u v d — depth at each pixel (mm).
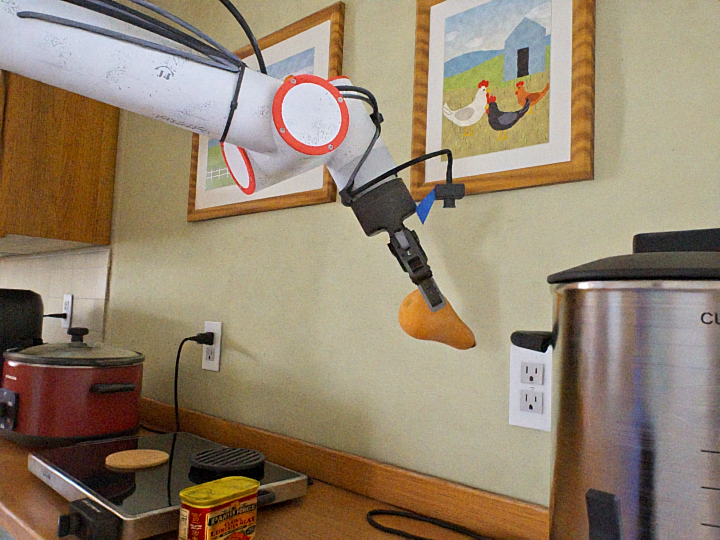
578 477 456
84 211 1689
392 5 1027
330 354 1058
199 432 1286
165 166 1550
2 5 442
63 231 1644
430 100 935
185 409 1337
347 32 1102
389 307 971
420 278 654
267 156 589
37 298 1670
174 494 789
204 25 1474
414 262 675
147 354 1528
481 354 843
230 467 880
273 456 1106
